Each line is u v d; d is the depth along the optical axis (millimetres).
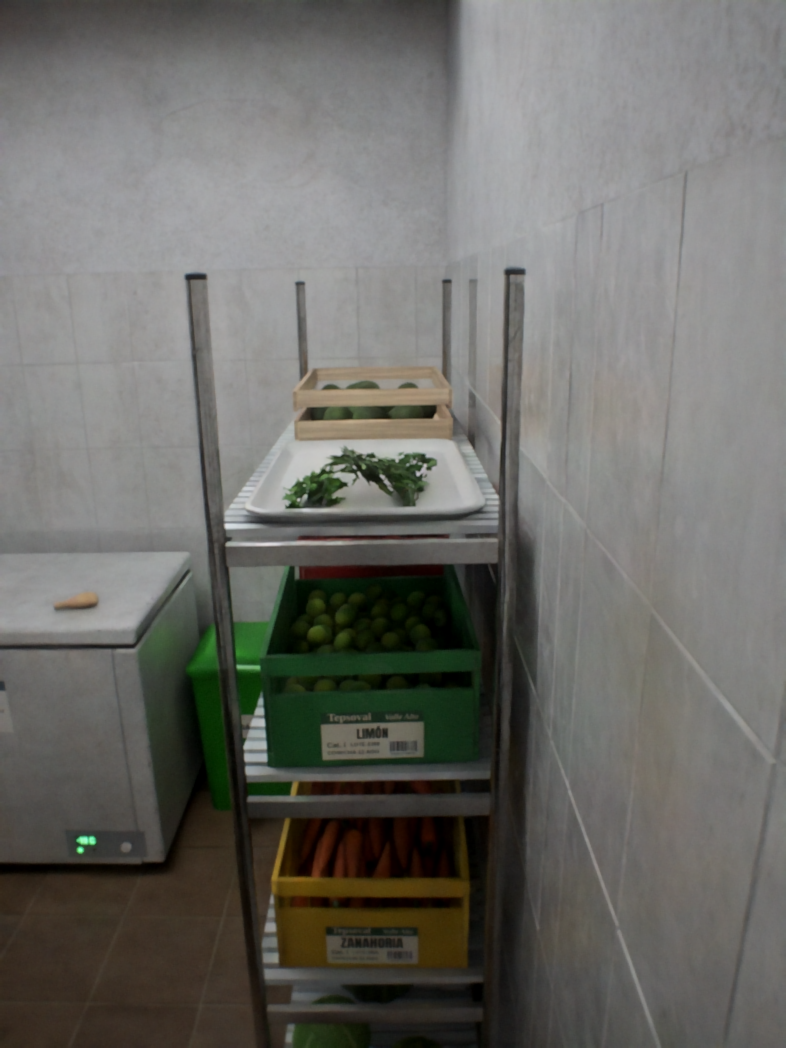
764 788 393
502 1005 1400
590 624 751
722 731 446
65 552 2881
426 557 1040
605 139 678
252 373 2695
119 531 2858
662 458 545
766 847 393
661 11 528
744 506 415
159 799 2322
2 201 2526
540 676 1014
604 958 703
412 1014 1277
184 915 2232
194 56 2407
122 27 2379
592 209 714
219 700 2540
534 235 1004
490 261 1449
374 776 1210
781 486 375
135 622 2165
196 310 948
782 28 365
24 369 2684
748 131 406
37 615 2212
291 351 2675
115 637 2131
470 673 1251
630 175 611
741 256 413
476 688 1193
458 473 1358
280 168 2507
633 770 620
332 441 1585
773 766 387
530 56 1019
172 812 2455
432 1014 1277
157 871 2408
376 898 1417
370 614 1681
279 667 1169
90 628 2131
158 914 2235
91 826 2318
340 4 2367
